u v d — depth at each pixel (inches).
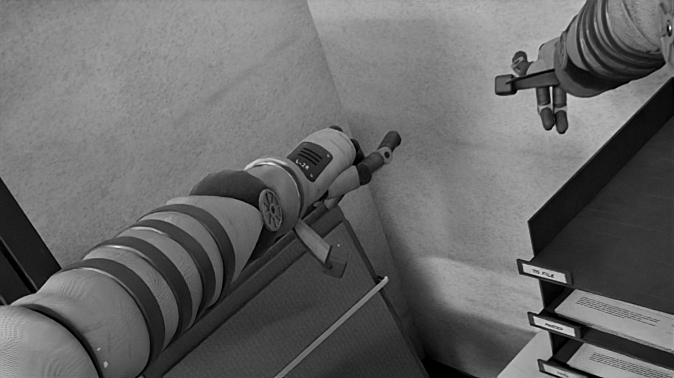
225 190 23.55
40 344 15.63
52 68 47.59
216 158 56.82
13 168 48.11
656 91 42.07
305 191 26.93
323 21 57.34
